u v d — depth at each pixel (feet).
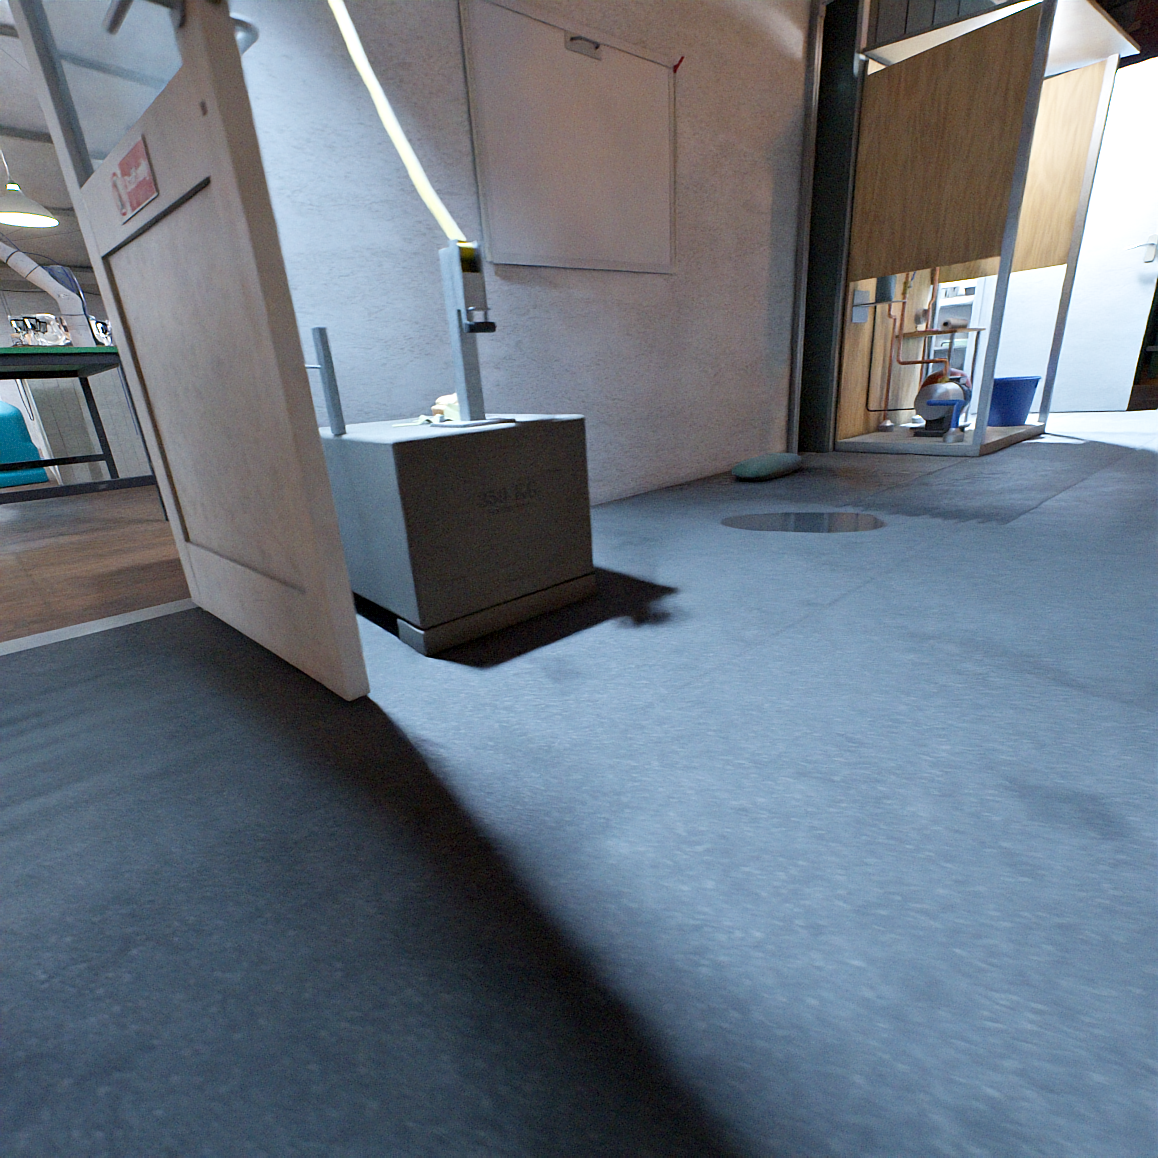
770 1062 1.731
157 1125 1.708
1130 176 13.425
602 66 7.578
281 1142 1.642
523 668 4.092
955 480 8.752
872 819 2.574
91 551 8.193
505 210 7.106
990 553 5.669
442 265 4.284
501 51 6.731
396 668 4.227
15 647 5.066
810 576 5.412
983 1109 1.610
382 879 2.443
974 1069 1.694
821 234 11.060
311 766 3.203
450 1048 1.822
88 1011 2.033
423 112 6.363
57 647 5.046
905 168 10.123
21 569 7.522
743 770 2.925
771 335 10.893
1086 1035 1.763
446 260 4.233
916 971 1.952
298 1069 1.804
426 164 6.473
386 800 2.898
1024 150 9.025
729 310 10.042
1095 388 14.625
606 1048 1.790
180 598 6.034
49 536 9.296
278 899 2.391
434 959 2.095
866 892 2.236
